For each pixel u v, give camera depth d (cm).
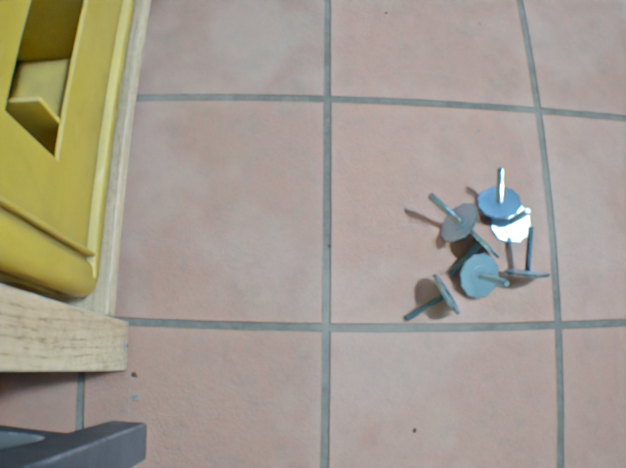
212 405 43.0
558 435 43.0
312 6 52.0
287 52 50.6
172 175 47.5
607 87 51.0
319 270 45.9
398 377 44.0
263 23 51.3
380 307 45.3
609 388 44.0
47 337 28.3
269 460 42.1
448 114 49.6
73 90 35.0
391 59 50.8
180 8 51.6
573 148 49.3
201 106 49.1
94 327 35.9
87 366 34.4
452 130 49.2
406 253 46.4
